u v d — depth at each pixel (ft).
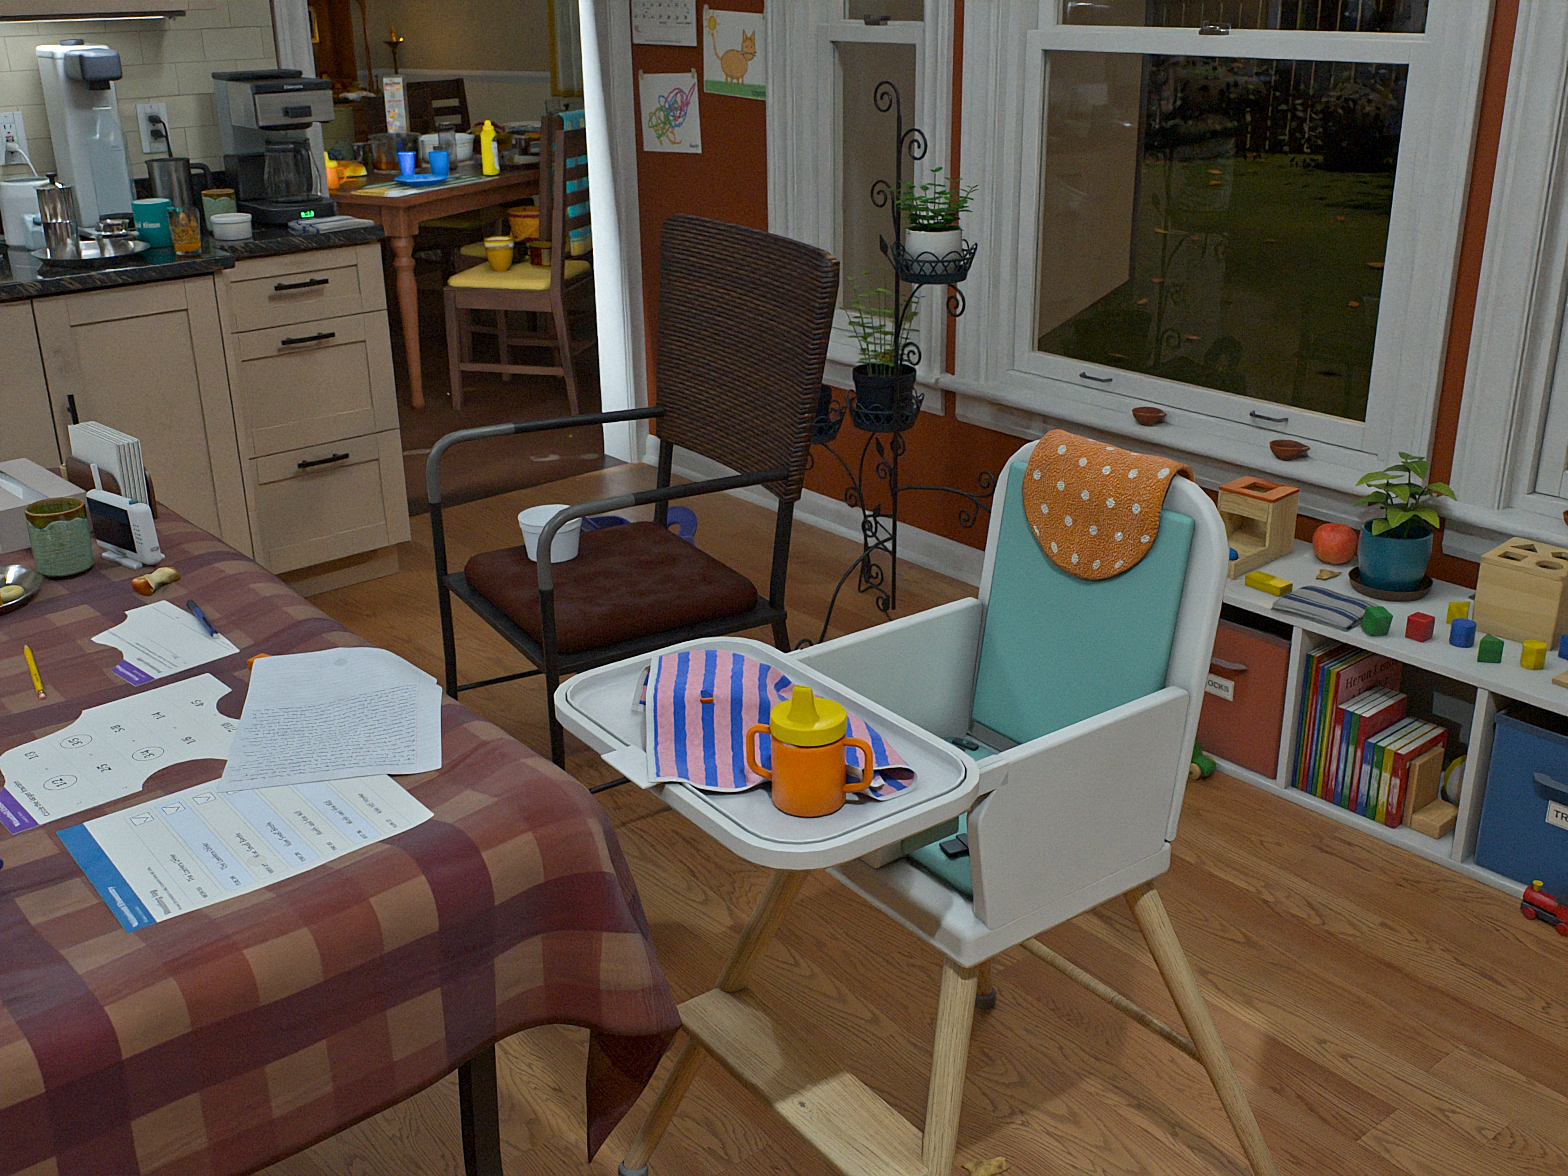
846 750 5.129
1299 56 10.024
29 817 4.823
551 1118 7.154
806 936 8.457
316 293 12.158
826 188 13.707
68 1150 3.854
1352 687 9.440
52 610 6.389
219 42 12.662
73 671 5.808
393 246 17.872
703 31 14.211
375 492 12.943
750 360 9.252
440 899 4.399
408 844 4.541
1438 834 9.152
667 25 14.529
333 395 12.475
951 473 13.153
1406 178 9.680
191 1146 4.081
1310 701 9.511
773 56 13.491
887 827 4.666
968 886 5.516
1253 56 10.270
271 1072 4.175
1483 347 9.351
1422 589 9.708
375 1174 6.839
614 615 8.692
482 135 18.933
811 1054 6.022
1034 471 6.132
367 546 13.001
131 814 4.824
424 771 5.037
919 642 6.343
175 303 11.021
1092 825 5.561
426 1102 7.267
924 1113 7.149
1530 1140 6.930
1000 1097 7.241
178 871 4.511
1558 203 8.952
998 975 8.108
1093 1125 7.059
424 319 23.329
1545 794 8.481
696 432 9.841
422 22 29.744
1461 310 9.454
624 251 15.698
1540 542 9.372
